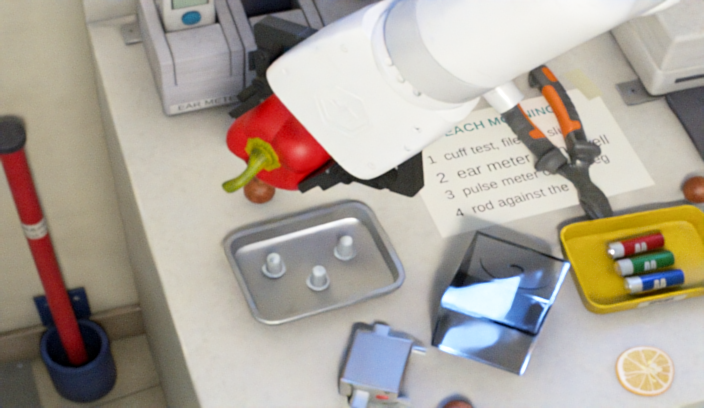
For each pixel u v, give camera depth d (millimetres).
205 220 1078
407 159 814
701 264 1102
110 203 1535
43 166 1424
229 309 1030
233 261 1032
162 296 1073
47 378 1773
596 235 1106
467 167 1140
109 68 1165
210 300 1033
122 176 1218
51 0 1198
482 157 1149
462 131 1164
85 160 1442
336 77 765
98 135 1410
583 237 1103
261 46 817
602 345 1047
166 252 1055
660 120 1198
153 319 1398
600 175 1151
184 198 1089
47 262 1468
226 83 1119
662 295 1053
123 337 1821
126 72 1164
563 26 650
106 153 1444
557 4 638
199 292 1036
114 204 1539
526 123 1151
